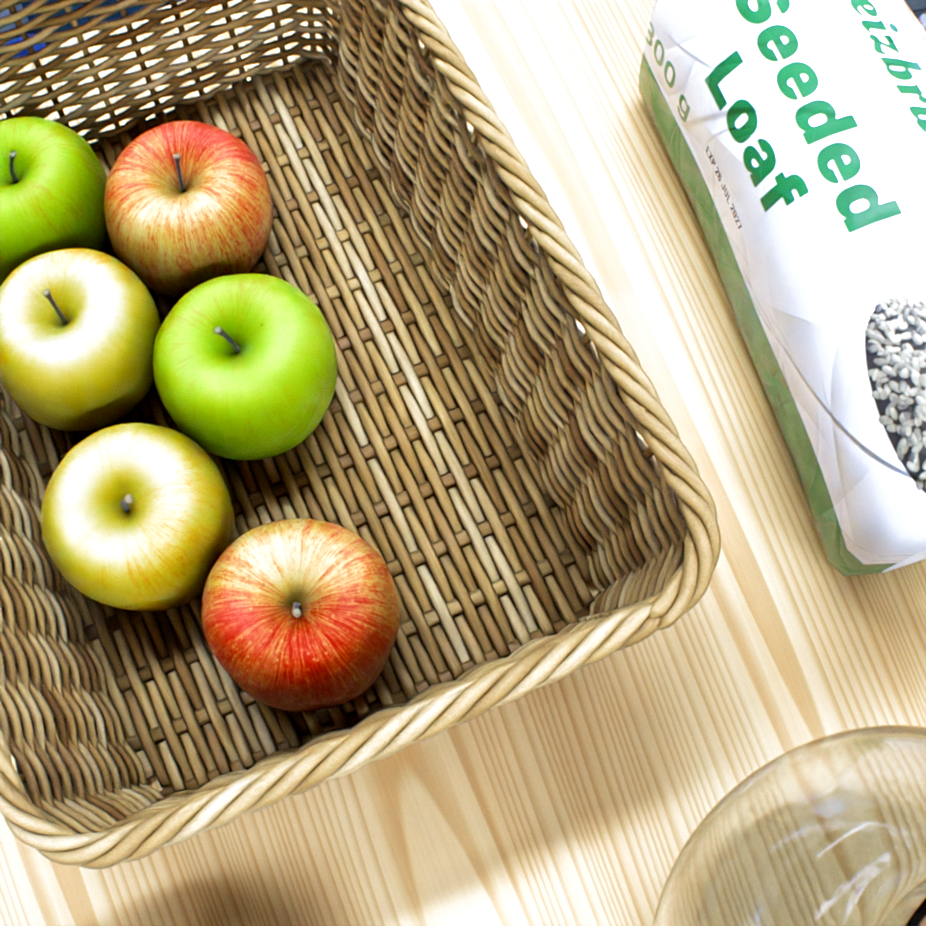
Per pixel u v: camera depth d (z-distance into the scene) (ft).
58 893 1.348
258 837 1.384
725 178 1.428
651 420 1.121
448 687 1.225
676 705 1.453
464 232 1.444
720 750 1.437
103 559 1.249
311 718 1.410
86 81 1.720
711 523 1.091
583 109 1.726
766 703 1.457
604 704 1.451
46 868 1.357
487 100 1.235
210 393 1.312
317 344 1.364
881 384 1.226
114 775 1.278
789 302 1.340
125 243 1.418
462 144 1.324
